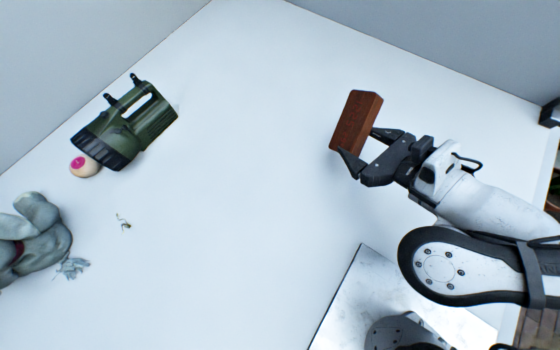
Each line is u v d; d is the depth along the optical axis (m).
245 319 0.471
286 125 0.653
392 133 0.452
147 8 0.698
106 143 0.504
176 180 0.592
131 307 0.483
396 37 0.743
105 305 0.485
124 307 0.483
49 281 0.504
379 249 0.520
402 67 0.731
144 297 0.490
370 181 0.410
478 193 0.311
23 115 0.581
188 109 0.679
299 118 0.661
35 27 0.518
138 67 0.747
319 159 0.610
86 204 0.571
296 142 0.631
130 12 0.665
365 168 0.410
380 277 0.488
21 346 0.459
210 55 0.764
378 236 0.531
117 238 0.538
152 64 0.752
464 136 0.630
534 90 0.644
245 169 0.602
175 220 0.552
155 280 0.502
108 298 0.490
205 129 0.651
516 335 1.087
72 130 0.657
